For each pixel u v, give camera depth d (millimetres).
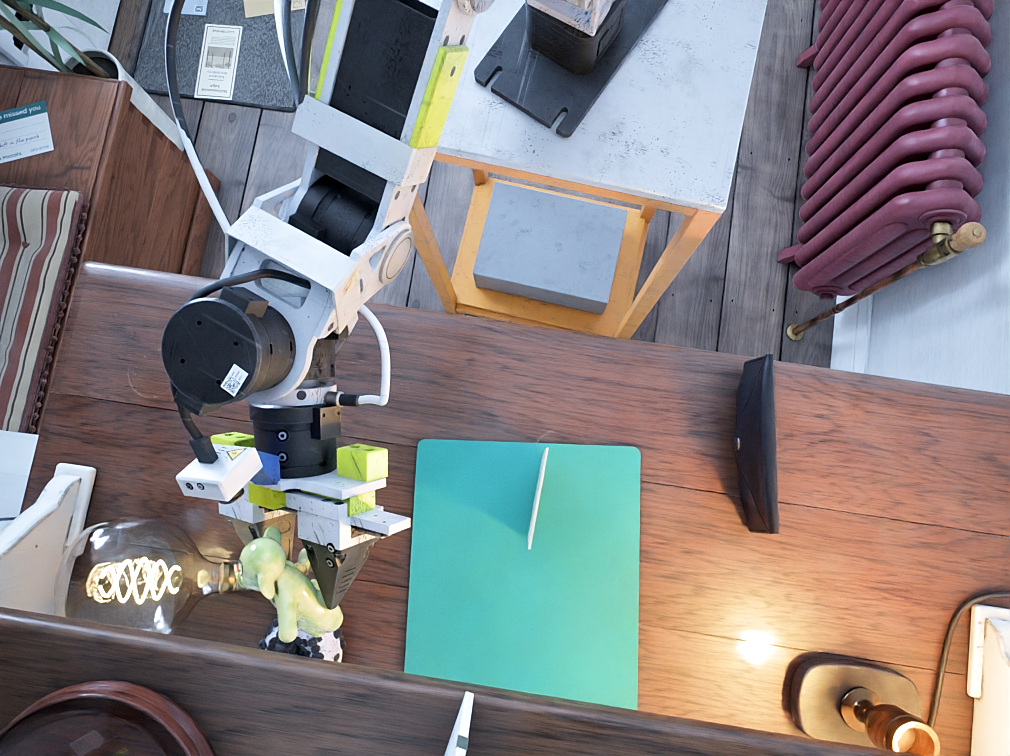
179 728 313
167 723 311
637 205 1797
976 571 689
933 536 694
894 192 1195
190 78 1853
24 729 314
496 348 726
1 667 333
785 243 1780
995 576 688
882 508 699
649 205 790
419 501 700
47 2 1207
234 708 329
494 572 689
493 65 767
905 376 1408
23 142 1346
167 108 1849
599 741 326
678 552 695
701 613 686
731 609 686
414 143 426
